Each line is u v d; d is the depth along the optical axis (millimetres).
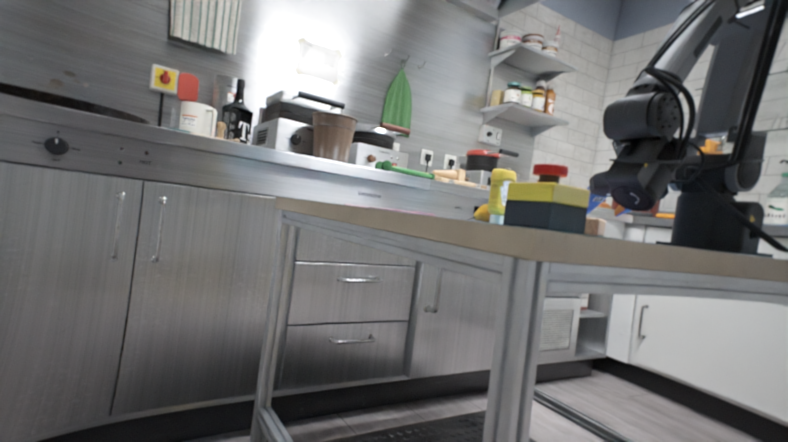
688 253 584
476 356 1828
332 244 1465
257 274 1337
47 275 1076
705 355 2159
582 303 2457
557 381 2290
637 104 612
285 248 1147
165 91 1711
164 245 1197
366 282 1499
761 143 706
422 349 1669
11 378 1071
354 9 2173
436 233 566
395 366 1649
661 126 604
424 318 1663
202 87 1835
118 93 1686
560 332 2165
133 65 1705
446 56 2501
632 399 2207
